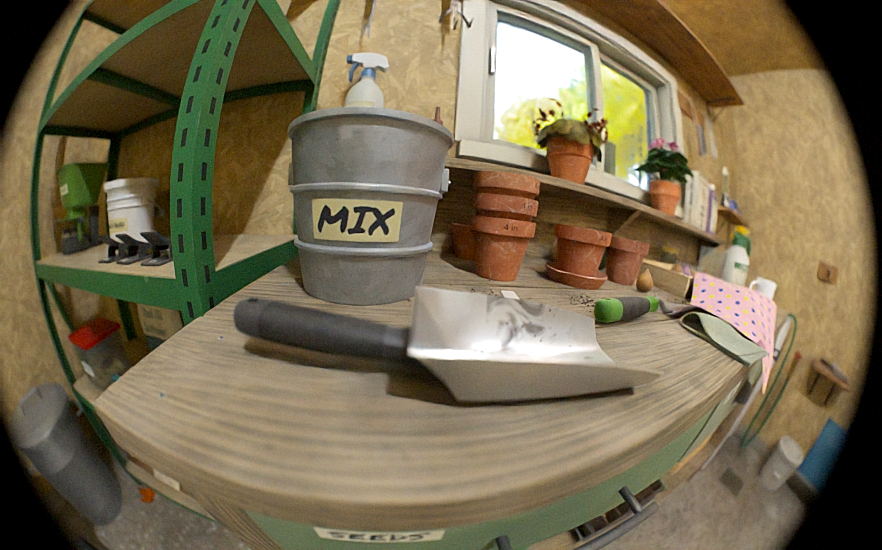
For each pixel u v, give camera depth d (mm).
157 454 54
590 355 170
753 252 702
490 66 537
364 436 100
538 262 601
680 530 305
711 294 290
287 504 66
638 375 109
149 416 65
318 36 439
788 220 394
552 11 471
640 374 108
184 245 190
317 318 134
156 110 366
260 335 127
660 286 440
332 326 132
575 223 647
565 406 124
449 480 81
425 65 509
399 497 72
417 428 109
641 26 422
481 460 91
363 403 122
